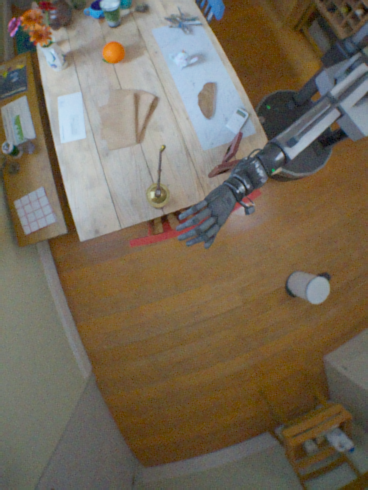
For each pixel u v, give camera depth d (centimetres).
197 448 127.2
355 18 144.1
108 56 102.0
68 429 86.1
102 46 112.8
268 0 199.8
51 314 133.4
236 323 151.6
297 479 75.2
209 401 138.0
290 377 139.5
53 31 116.1
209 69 108.8
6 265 111.3
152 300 156.7
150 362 146.6
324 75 97.6
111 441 114.4
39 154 132.9
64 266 162.2
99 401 132.6
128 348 149.1
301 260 159.7
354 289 152.4
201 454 125.4
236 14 206.7
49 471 56.7
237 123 101.0
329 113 69.4
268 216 167.3
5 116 137.7
